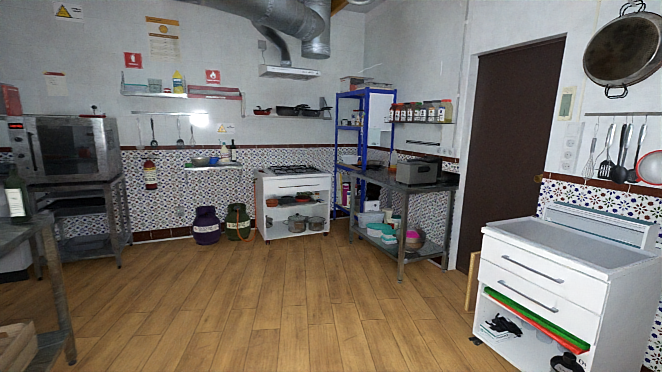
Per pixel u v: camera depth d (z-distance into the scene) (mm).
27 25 2622
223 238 3502
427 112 2783
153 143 3178
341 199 4087
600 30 1604
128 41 2933
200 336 1913
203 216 3301
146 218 3298
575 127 1777
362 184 3414
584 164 1775
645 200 1536
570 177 1835
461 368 1708
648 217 1530
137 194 3218
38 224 1387
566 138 1823
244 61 3400
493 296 1739
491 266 1716
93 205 2662
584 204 1783
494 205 2448
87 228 3092
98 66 2876
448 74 2676
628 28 1499
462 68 2532
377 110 3295
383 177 2915
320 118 3603
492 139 2426
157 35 3017
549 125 2025
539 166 2103
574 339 1375
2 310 2124
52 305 2193
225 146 3412
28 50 2656
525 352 1722
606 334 1309
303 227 3511
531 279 1508
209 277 2631
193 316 2106
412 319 2127
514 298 1599
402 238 2504
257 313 2154
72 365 1668
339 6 3253
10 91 2486
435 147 2882
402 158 3361
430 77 2882
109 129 2693
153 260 2922
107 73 2915
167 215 3380
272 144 3713
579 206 1743
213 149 3444
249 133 3576
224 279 2603
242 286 2500
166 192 3330
